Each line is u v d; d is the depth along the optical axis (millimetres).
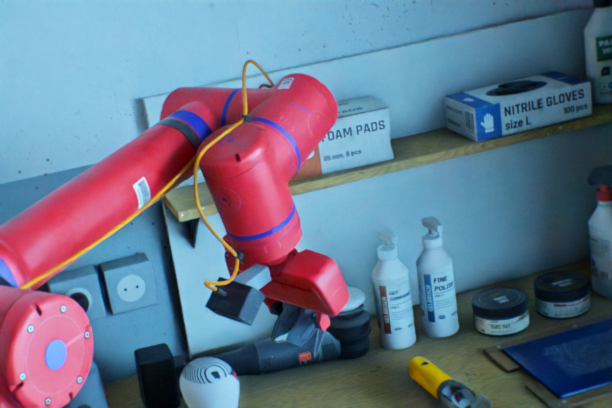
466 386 1890
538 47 2255
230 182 1548
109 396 2133
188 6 2062
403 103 2202
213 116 1687
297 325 1722
